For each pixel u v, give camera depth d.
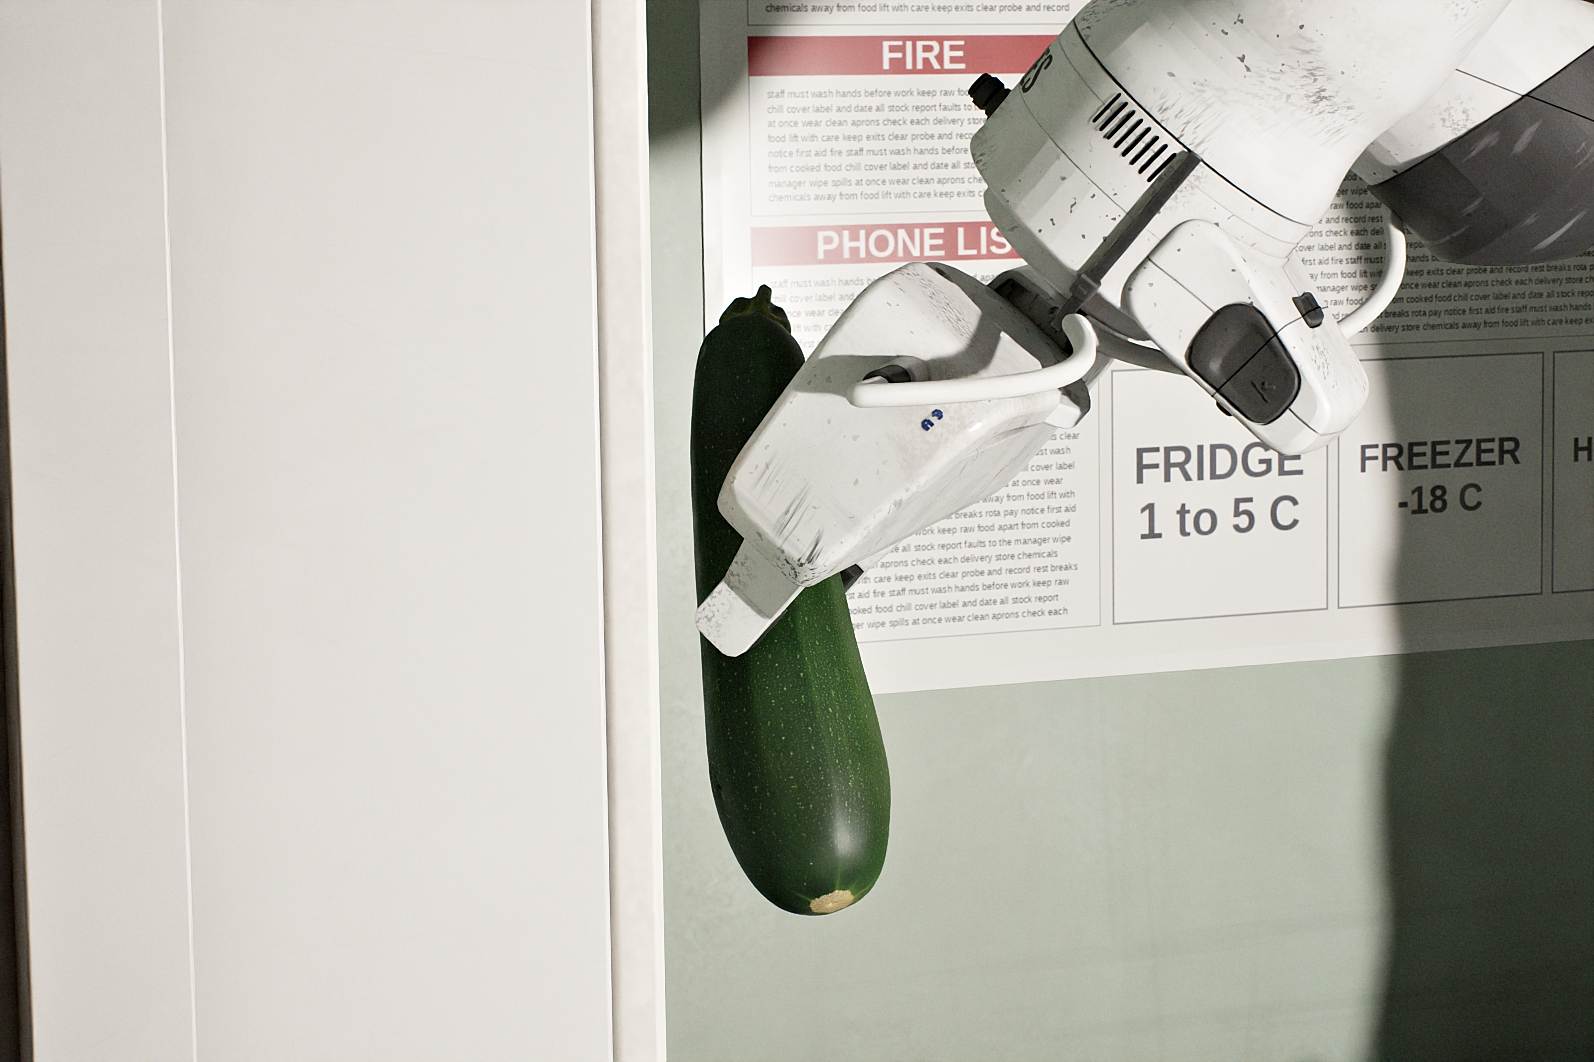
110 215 0.589
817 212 1.463
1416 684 1.590
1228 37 0.947
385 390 0.621
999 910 1.525
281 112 0.610
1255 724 1.562
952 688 1.507
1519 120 1.025
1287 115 0.952
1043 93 0.976
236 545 0.614
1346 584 1.570
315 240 0.614
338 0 0.612
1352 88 0.949
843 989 1.502
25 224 0.584
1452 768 1.601
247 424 0.613
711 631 1.013
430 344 0.623
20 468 0.587
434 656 0.629
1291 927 1.578
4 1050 0.607
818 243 1.465
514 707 0.635
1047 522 1.514
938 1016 1.519
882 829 1.017
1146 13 0.962
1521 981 1.624
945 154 1.481
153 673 0.599
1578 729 1.623
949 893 1.516
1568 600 1.612
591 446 0.636
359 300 0.618
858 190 1.469
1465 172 1.036
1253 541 1.551
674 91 1.438
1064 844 1.533
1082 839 1.536
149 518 0.596
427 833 0.631
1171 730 1.547
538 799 0.638
